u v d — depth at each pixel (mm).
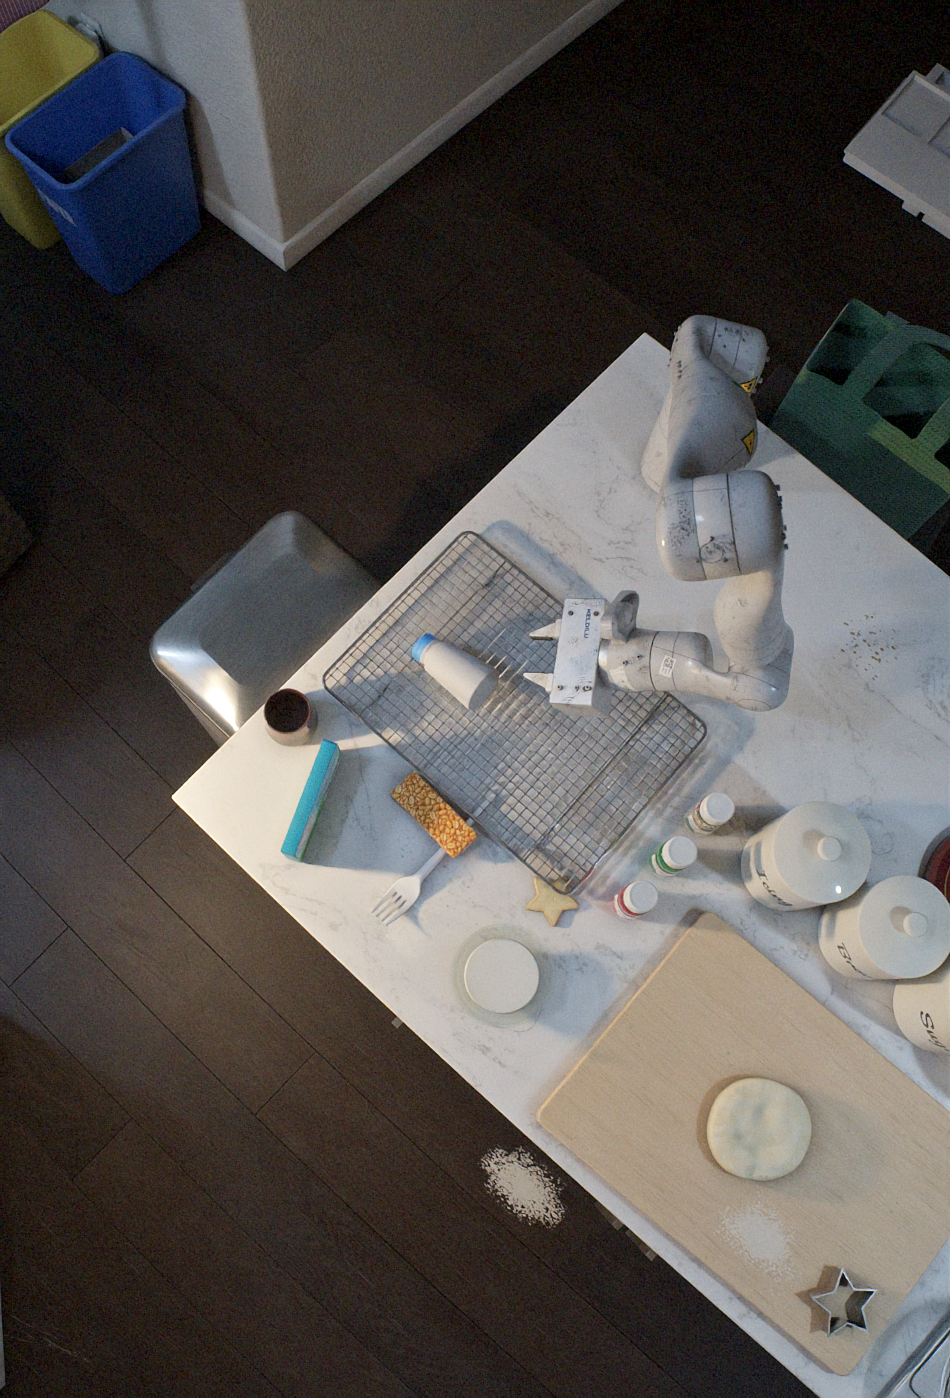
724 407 1068
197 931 2264
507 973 1336
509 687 1469
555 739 1450
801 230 2784
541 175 2818
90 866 2298
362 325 2677
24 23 2406
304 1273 2074
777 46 2973
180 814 2333
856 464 1679
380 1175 2131
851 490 1741
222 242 2745
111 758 2365
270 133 2296
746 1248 1253
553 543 1528
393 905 1387
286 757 1439
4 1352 2016
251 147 2362
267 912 2277
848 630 1498
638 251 2753
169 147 2409
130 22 2301
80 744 2372
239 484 2551
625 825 1419
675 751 1447
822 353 1790
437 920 1382
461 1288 2070
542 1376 2023
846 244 2775
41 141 2379
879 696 1472
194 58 2228
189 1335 2035
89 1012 2212
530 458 1565
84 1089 2168
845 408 1617
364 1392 2010
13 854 2302
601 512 1542
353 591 1790
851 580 1519
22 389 2619
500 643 1486
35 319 2677
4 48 2412
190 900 2282
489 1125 2162
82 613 2457
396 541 2515
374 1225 2103
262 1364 2022
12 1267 2064
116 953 2248
